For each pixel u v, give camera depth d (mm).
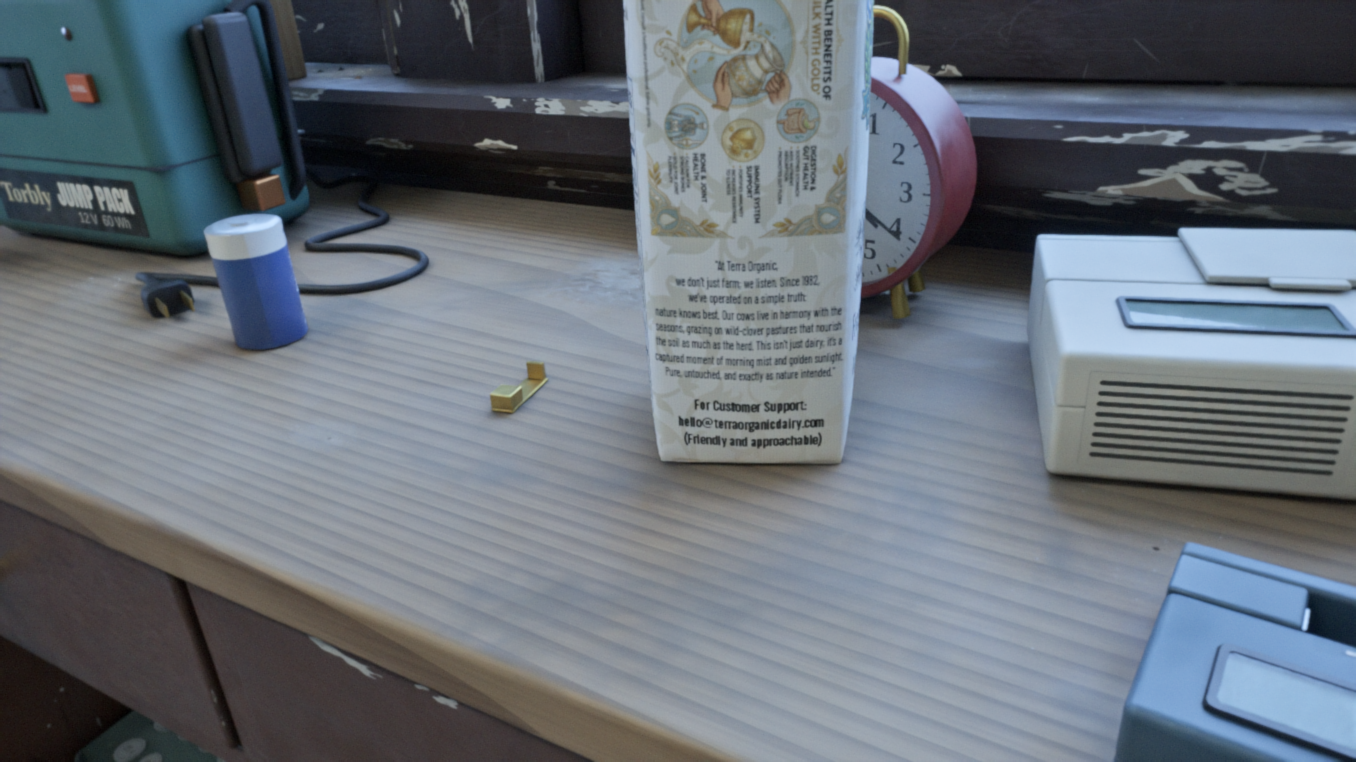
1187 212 460
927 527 304
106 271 600
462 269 563
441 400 407
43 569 435
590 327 471
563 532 313
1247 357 290
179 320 514
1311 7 480
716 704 241
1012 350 418
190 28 567
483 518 324
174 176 579
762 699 242
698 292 313
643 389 405
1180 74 520
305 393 422
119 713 841
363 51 806
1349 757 186
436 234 632
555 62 684
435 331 478
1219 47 506
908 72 430
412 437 379
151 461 374
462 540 313
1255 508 303
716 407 331
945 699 238
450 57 707
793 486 330
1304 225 439
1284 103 465
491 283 538
